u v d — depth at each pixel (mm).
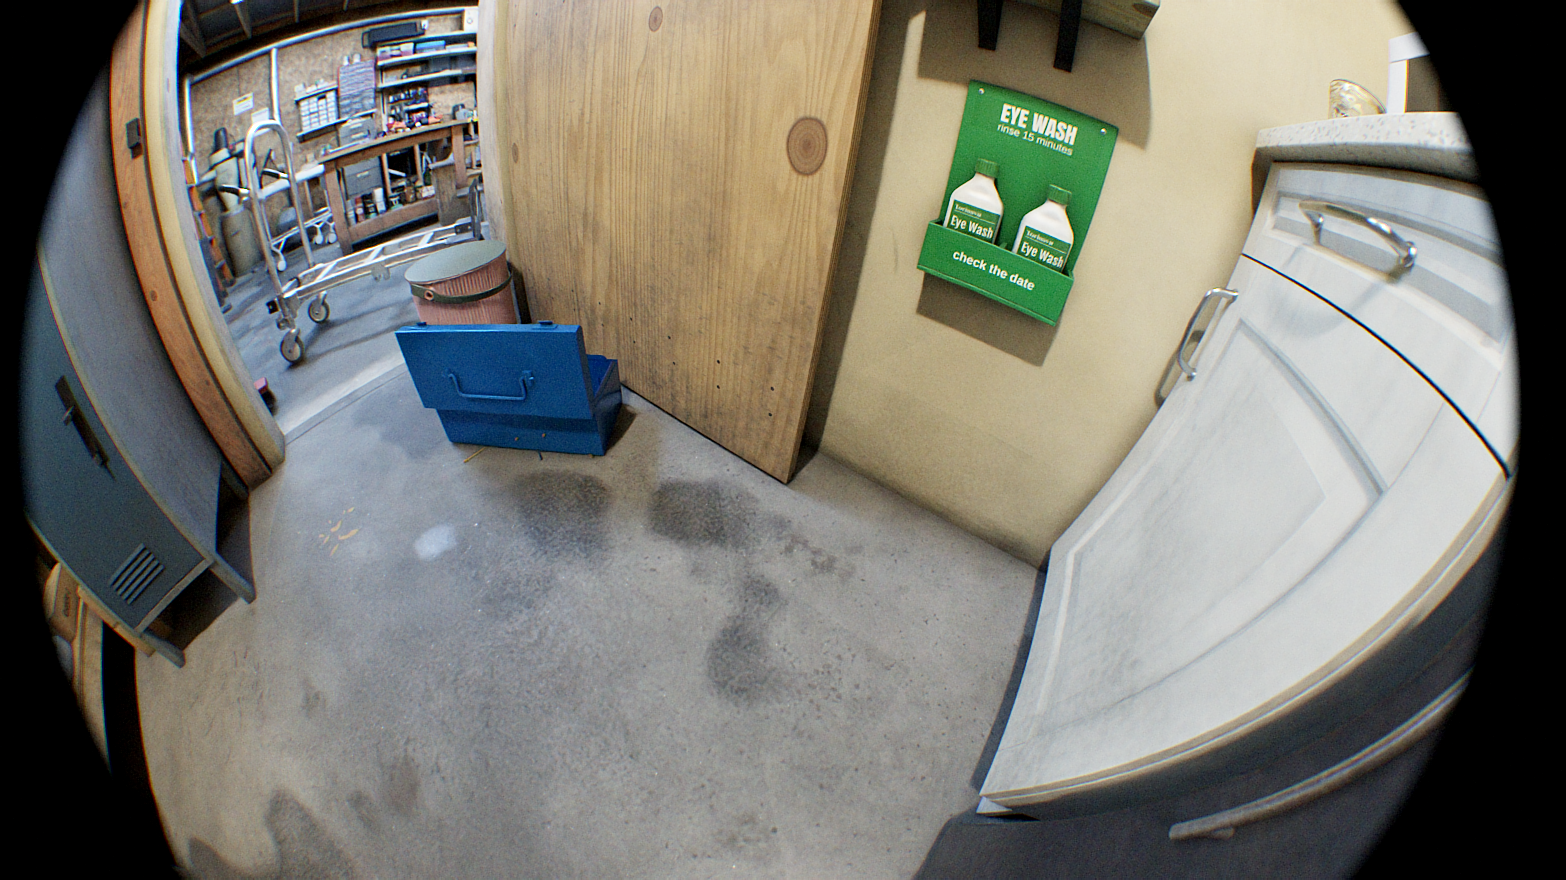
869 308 727
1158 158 330
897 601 693
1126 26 239
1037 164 441
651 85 570
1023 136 431
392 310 1340
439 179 1993
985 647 620
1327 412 125
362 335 1175
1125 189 383
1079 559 537
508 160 964
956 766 455
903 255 641
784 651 608
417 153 3025
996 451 704
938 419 750
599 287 934
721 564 725
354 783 255
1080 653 376
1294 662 83
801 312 644
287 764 201
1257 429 219
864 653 613
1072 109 372
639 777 423
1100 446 571
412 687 426
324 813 181
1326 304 131
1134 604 323
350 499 656
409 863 199
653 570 697
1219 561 215
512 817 327
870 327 745
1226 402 287
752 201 591
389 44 2171
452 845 256
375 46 2087
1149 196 365
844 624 653
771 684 562
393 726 362
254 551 454
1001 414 667
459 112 3164
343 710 338
